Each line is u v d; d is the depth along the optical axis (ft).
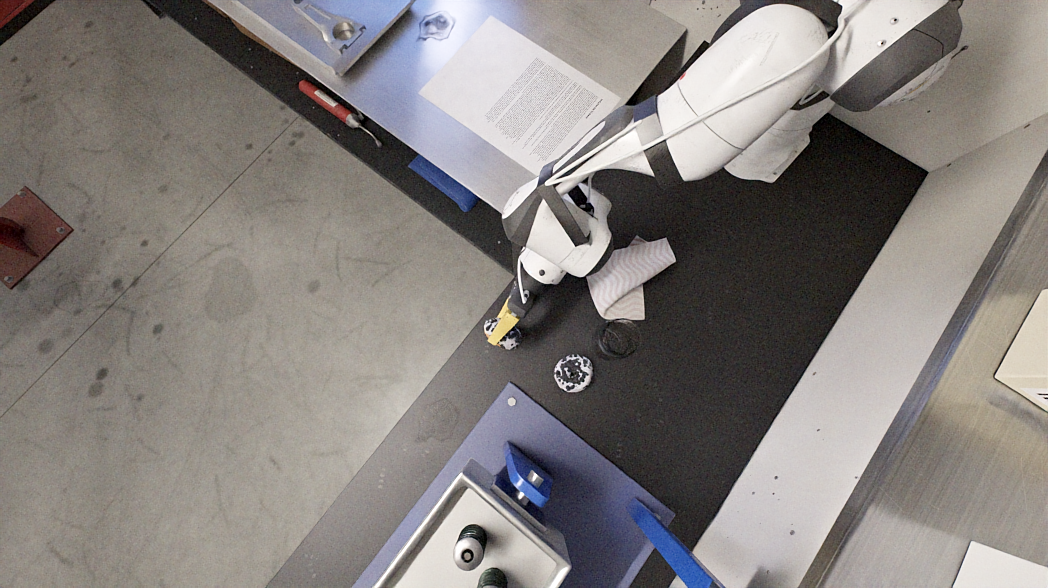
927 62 1.202
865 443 1.990
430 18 3.488
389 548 2.581
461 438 2.746
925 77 1.253
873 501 0.919
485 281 6.093
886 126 3.057
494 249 5.441
